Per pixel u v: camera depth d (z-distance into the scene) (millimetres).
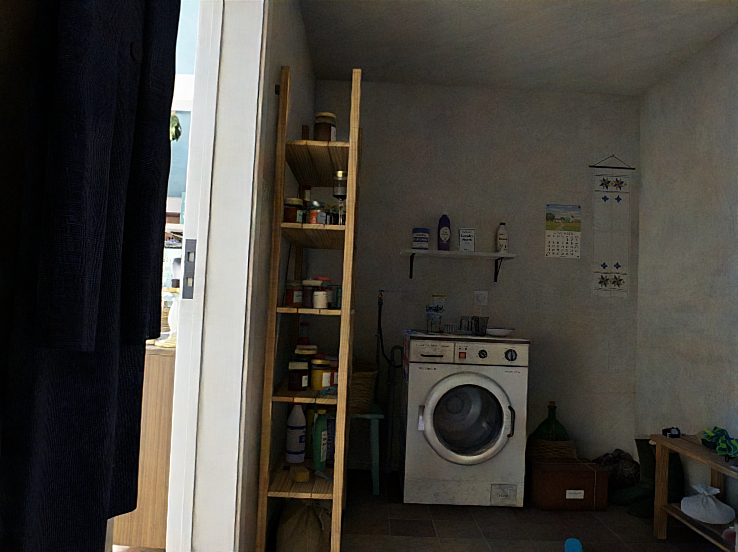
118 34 594
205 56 1828
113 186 603
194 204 1801
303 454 2440
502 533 2508
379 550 2280
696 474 2785
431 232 3513
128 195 701
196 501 1751
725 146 2670
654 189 3349
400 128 3546
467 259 3506
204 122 1816
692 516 2343
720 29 2690
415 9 2667
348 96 3553
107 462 610
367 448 3436
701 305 2819
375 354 3468
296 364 2172
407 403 2841
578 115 3564
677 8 2530
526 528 2576
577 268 3511
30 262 532
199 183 1805
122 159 610
